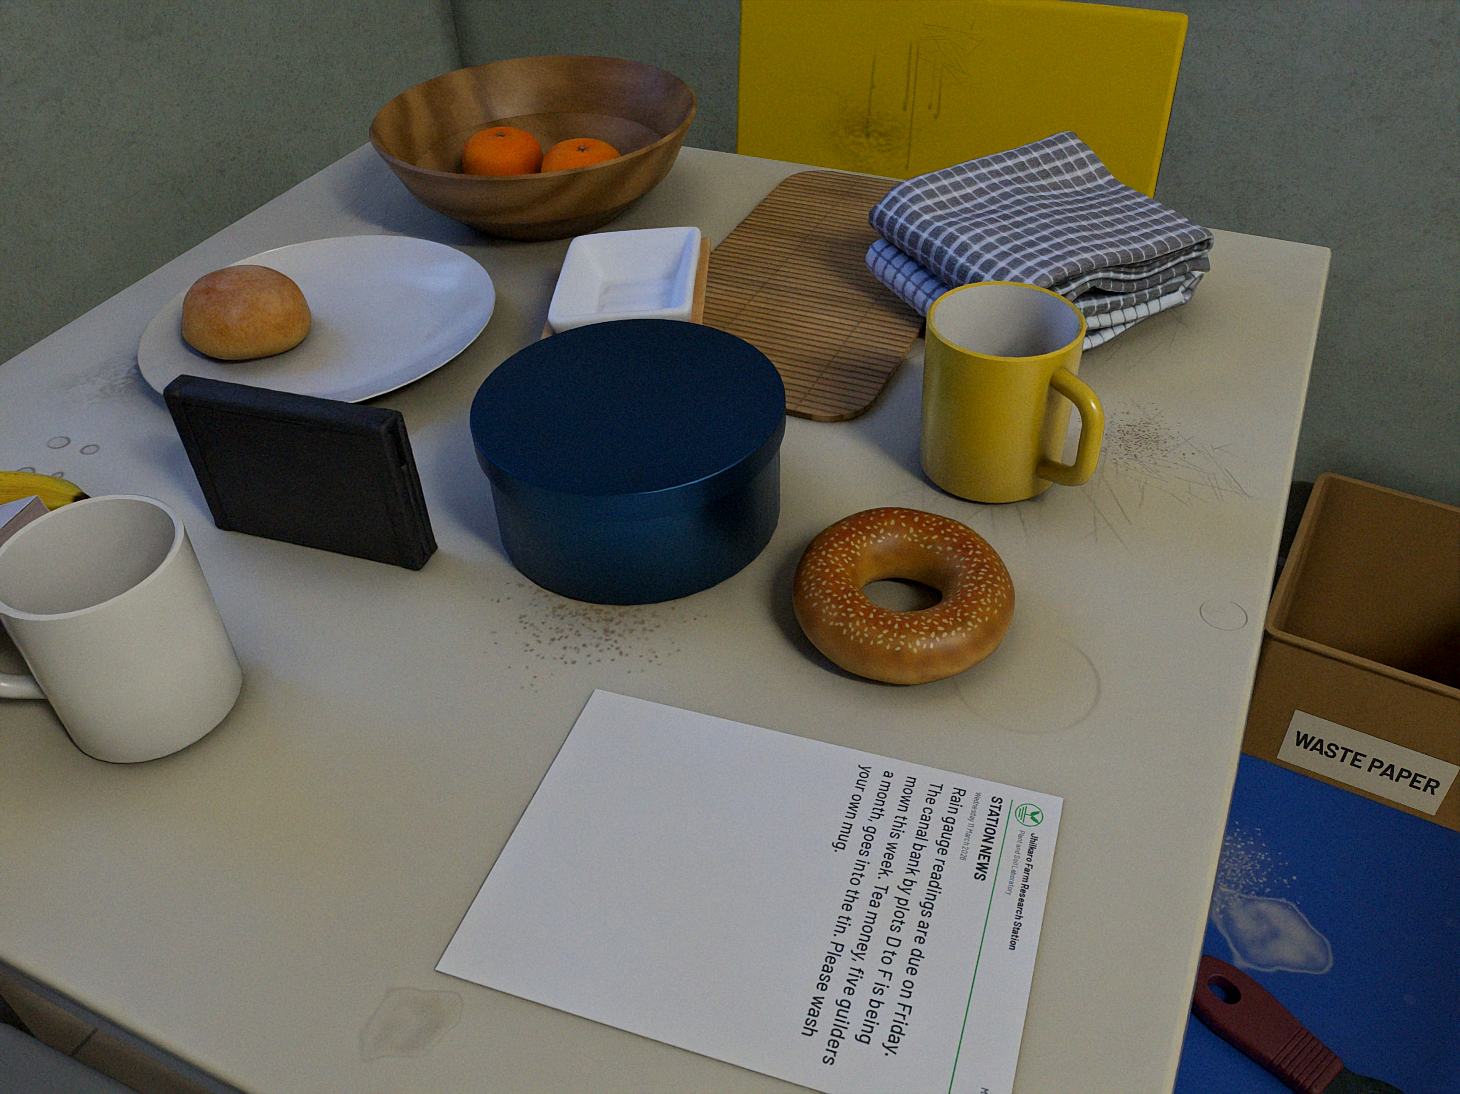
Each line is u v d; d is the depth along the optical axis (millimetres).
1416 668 1491
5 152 1130
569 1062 421
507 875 479
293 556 635
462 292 821
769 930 456
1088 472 602
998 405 602
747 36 1133
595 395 609
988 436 615
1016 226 738
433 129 958
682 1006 434
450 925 464
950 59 1069
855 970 442
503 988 441
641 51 1534
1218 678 547
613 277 803
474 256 889
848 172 978
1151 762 512
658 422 589
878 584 603
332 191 989
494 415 599
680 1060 420
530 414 598
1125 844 481
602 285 799
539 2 1559
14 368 794
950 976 439
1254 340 764
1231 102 1251
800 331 782
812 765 516
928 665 531
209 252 912
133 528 537
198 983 448
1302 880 793
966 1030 423
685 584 593
